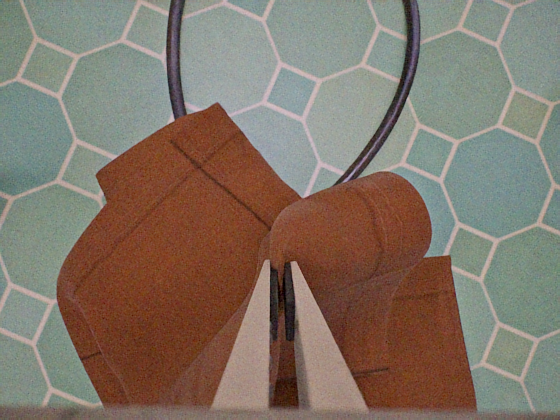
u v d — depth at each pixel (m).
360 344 0.211
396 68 0.262
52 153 0.252
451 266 0.258
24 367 0.248
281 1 0.260
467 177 0.262
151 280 0.235
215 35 0.258
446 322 0.256
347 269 0.154
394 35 0.262
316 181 0.258
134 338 0.232
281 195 0.236
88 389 0.249
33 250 0.250
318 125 0.259
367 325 0.209
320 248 0.146
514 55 0.265
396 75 0.262
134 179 0.244
